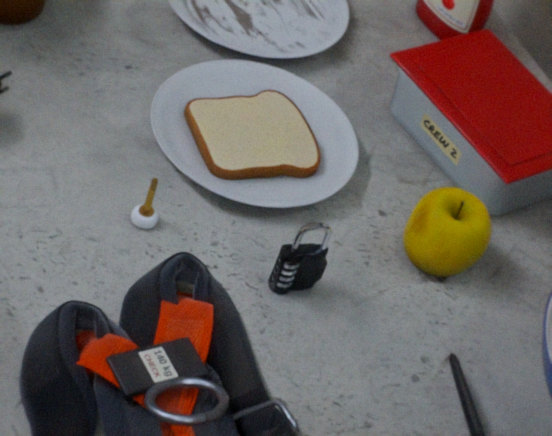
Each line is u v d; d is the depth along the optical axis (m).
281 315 1.328
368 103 1.556
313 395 1.275
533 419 1.316
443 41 1.546
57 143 1.407
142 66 1.510
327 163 1.463
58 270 1.302
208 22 1.569
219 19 1.581
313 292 1.356
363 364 1.312
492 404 1.316
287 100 1.498
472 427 1.261
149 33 1.548
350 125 1.493
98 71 1.489
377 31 1.643
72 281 1.297
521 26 1.723
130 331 1.251
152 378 1.175
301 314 1.335
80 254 1.320
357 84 1.572
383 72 1.597
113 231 1.348
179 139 1.436
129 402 1.169
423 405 1.297
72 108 1.444
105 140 1.425
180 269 1.271
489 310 1.394
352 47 1.613
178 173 1.418
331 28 1.603
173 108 1.461
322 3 1.635
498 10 1.755
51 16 1.529
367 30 1.640
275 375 1.280
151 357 1.189
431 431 1.279
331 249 1.399
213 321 1.265
